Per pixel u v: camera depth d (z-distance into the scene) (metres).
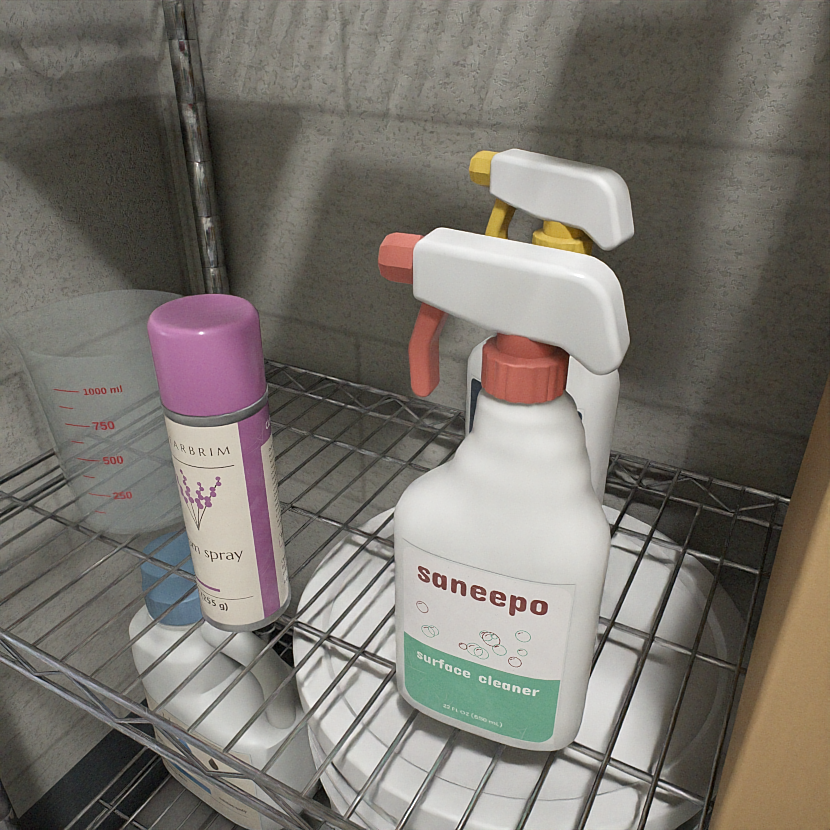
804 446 0.572
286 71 0.645
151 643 0.708
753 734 0.276
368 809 0.450
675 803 0.398
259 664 0.680
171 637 0.700
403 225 0.657
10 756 0.756
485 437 0.313
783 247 0.519
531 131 0.567
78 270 0.690
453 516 0.331
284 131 0.673
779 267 0.525
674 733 0.441
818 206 0.498
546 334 0.286
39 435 0.695
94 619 0.812
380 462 0.797
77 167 0.663
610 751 0.392
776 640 0.256
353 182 0.662
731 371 0.574
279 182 0.701
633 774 0.385
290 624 0.469
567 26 0.523
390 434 0.773
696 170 0.524
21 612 0.726
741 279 0.541
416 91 0.597
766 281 0.534
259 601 0.456
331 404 0.777
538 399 0.299
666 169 0.533
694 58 0.495
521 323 0.288
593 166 0.421
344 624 0.515
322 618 0.513
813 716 0.260
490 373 0.301
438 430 0.723
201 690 0.715
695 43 0.491
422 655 0.379
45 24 0.607
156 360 0.382
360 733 0.434
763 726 0.273
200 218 0.726
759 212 0.516
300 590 0.968
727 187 0.519
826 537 0.230
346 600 0.535
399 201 0.648
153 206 0.748
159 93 0.721
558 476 0.309
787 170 0.497
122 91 0.685
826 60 0.461
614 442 0.650
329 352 0.764
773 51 0.472
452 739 0.398
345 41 0.607
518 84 0.556
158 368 0.383
